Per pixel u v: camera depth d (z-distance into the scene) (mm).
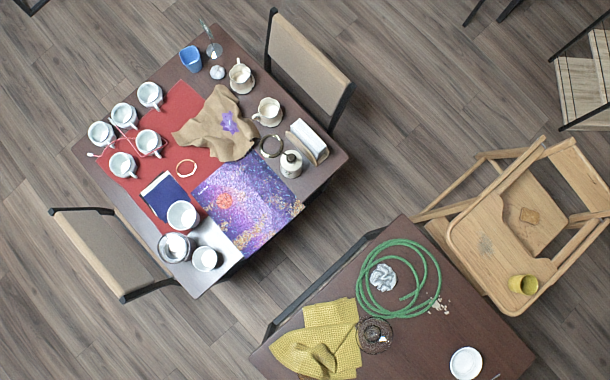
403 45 2408
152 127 1560
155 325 2163
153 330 2159
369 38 2416
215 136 1547
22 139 2337
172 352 2140
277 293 2188
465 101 2350
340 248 2223
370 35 2419
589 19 2441
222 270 1474
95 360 2132
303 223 2246
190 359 2133
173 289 2194
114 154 1452
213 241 1491
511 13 2444
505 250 1496
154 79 1592
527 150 1546
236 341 2148
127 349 2142
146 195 1496
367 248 1482
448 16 2439
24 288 2196
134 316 2171
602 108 1917
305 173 1528
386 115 2339
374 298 1453
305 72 1617
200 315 2171
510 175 1556
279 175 1527
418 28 2426
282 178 1525
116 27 2445
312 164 1533
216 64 1599
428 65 2387
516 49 2403
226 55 1605
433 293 1454
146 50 2417
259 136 1540
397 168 2290
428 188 2270
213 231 1496
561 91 2312
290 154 1360
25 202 2275
